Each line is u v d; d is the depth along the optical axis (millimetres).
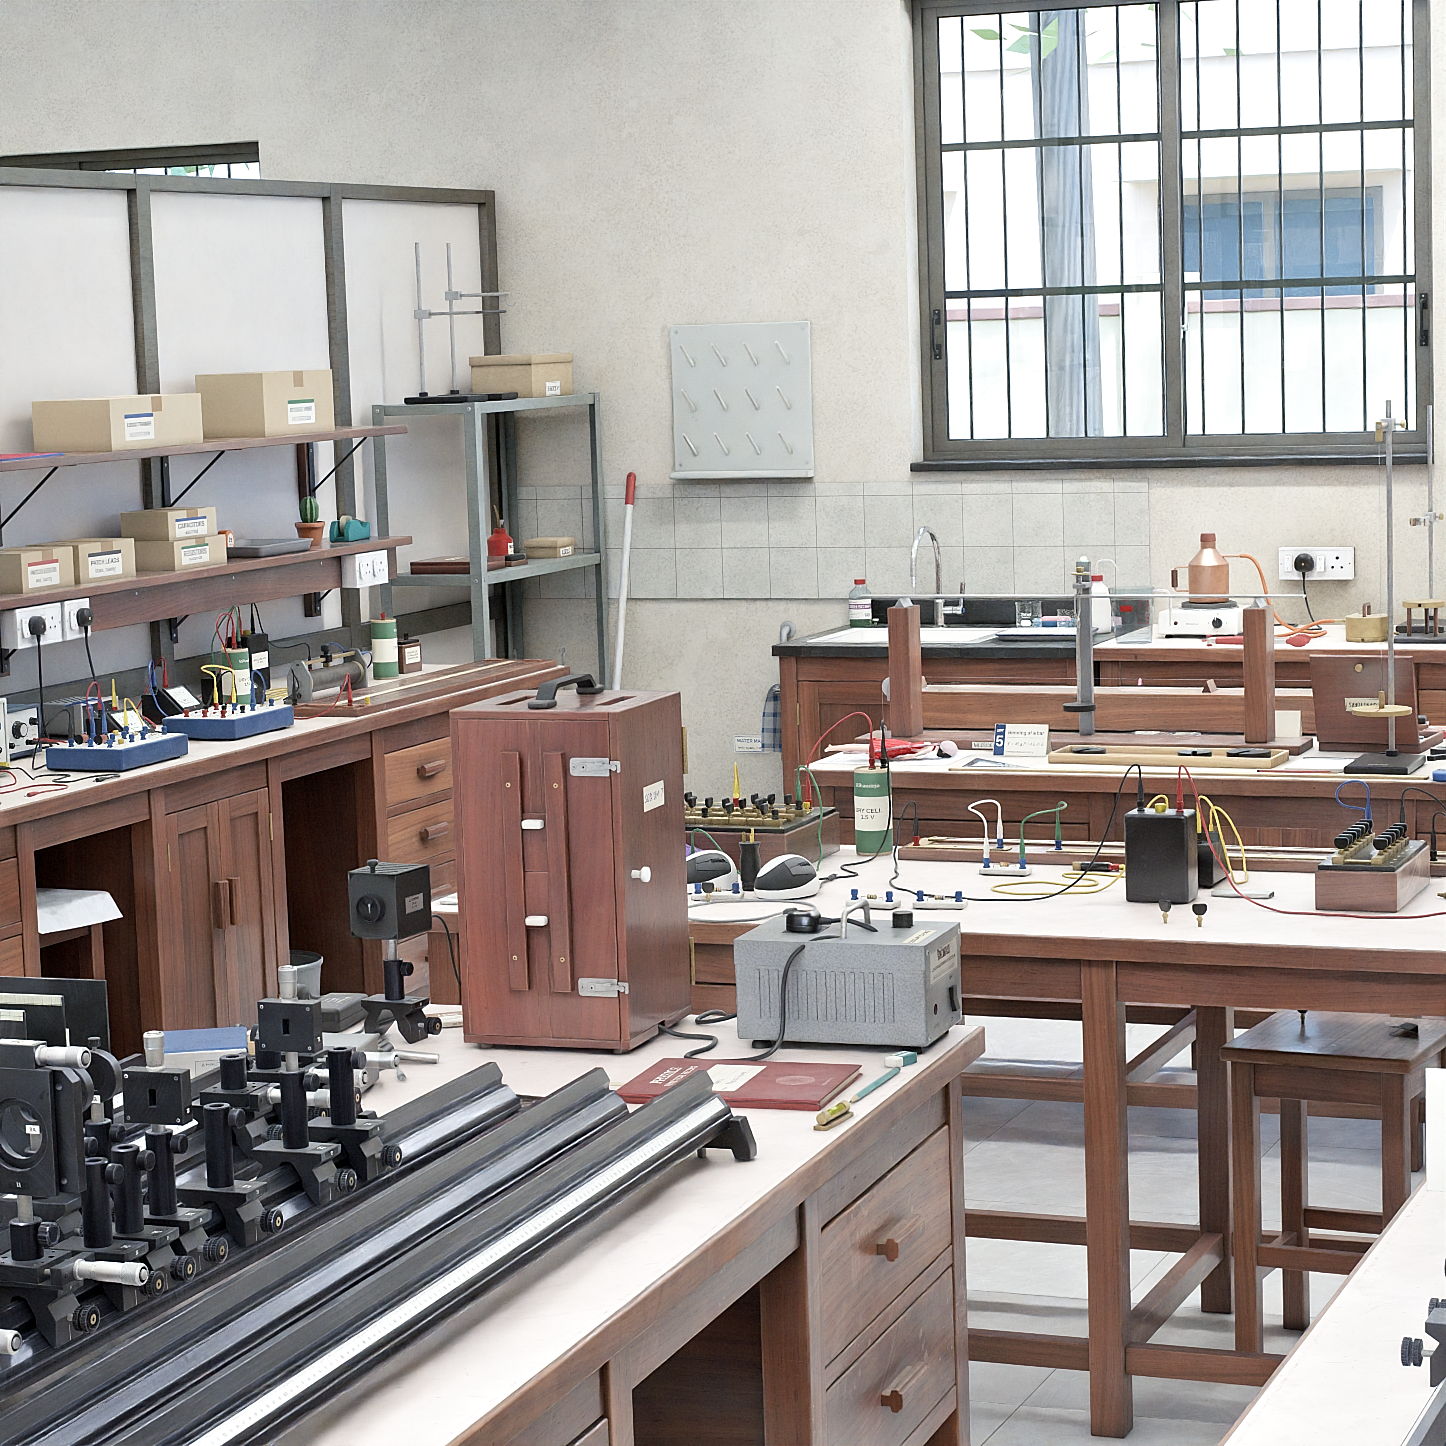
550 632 10359
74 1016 3379
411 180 10348
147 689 8161
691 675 10200
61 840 6938
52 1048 2825
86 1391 2638
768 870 5669
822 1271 3709
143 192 8434
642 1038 4161
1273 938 5175
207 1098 3465
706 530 10116
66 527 8186
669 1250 3262
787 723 9424
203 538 8318
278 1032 3275
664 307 10087
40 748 7555
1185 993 5219
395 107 10339
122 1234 2996
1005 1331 5435
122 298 8400
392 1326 2846
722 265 10001
